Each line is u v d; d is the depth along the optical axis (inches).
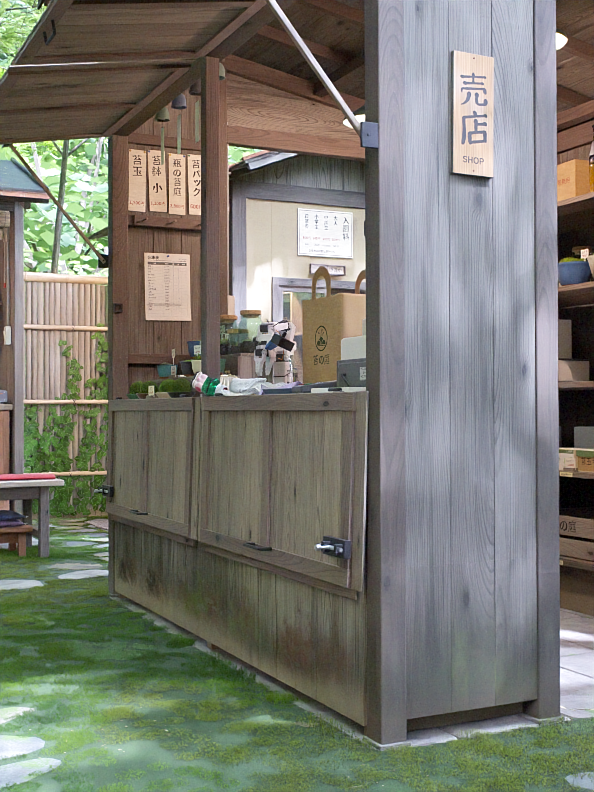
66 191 798.16
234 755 95.16
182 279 185.66
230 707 110.59
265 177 249.49
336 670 105.69
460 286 102.15
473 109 102.43
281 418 116.25
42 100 147.53
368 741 99.00
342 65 185.80
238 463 126.70
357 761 94.06
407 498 99.23
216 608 135.02
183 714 108.41
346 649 103.78
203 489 135.69
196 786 88.03
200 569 140.32
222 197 187.03
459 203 102.21
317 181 255.48
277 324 143.01
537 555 105.63
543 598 105.75
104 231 292.97
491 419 103.54
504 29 104.80
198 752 96.77
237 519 126.34
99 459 310.62
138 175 182.32
